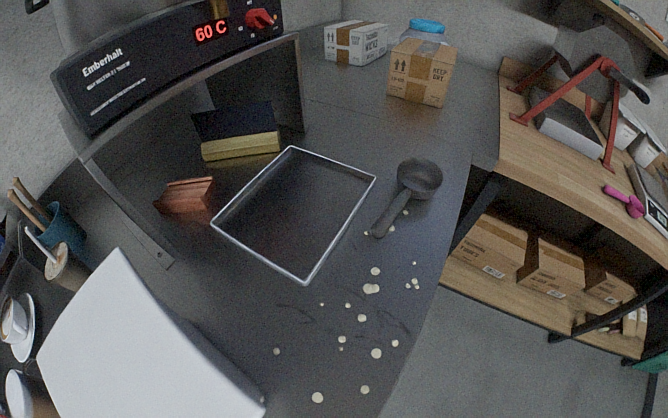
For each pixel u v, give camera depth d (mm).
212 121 377
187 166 415
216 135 401
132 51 149
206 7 189
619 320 721
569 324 789
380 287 276
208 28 206
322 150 435
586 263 947
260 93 444
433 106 551
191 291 266
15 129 168
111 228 321
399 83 546
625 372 607
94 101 138
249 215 338
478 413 744
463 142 460
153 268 282
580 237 1001
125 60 147
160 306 134
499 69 773
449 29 773
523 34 628
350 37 657
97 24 126
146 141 465
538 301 888
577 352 823
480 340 966
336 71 690
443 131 483
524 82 634
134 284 139
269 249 304
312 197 359
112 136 163
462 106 565
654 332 508
